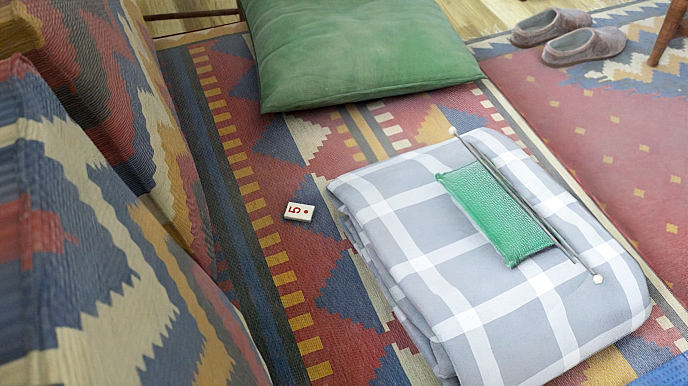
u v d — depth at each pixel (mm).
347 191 745
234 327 514
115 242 338
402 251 675
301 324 694
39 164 319
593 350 634
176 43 1084
